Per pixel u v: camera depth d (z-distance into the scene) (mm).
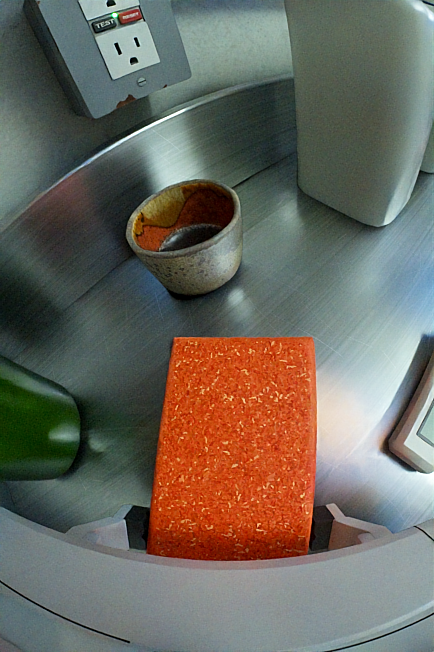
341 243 189
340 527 77
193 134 178
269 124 212
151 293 202
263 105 191
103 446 151
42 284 182
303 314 168
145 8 69
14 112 104
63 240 172
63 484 141
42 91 106
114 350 184
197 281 165
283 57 185
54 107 122
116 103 114
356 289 168
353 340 152
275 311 173
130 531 86
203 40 138
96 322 201
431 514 87
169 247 203
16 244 147
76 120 141
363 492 109
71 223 168
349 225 196
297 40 171
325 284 175
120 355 181
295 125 231
